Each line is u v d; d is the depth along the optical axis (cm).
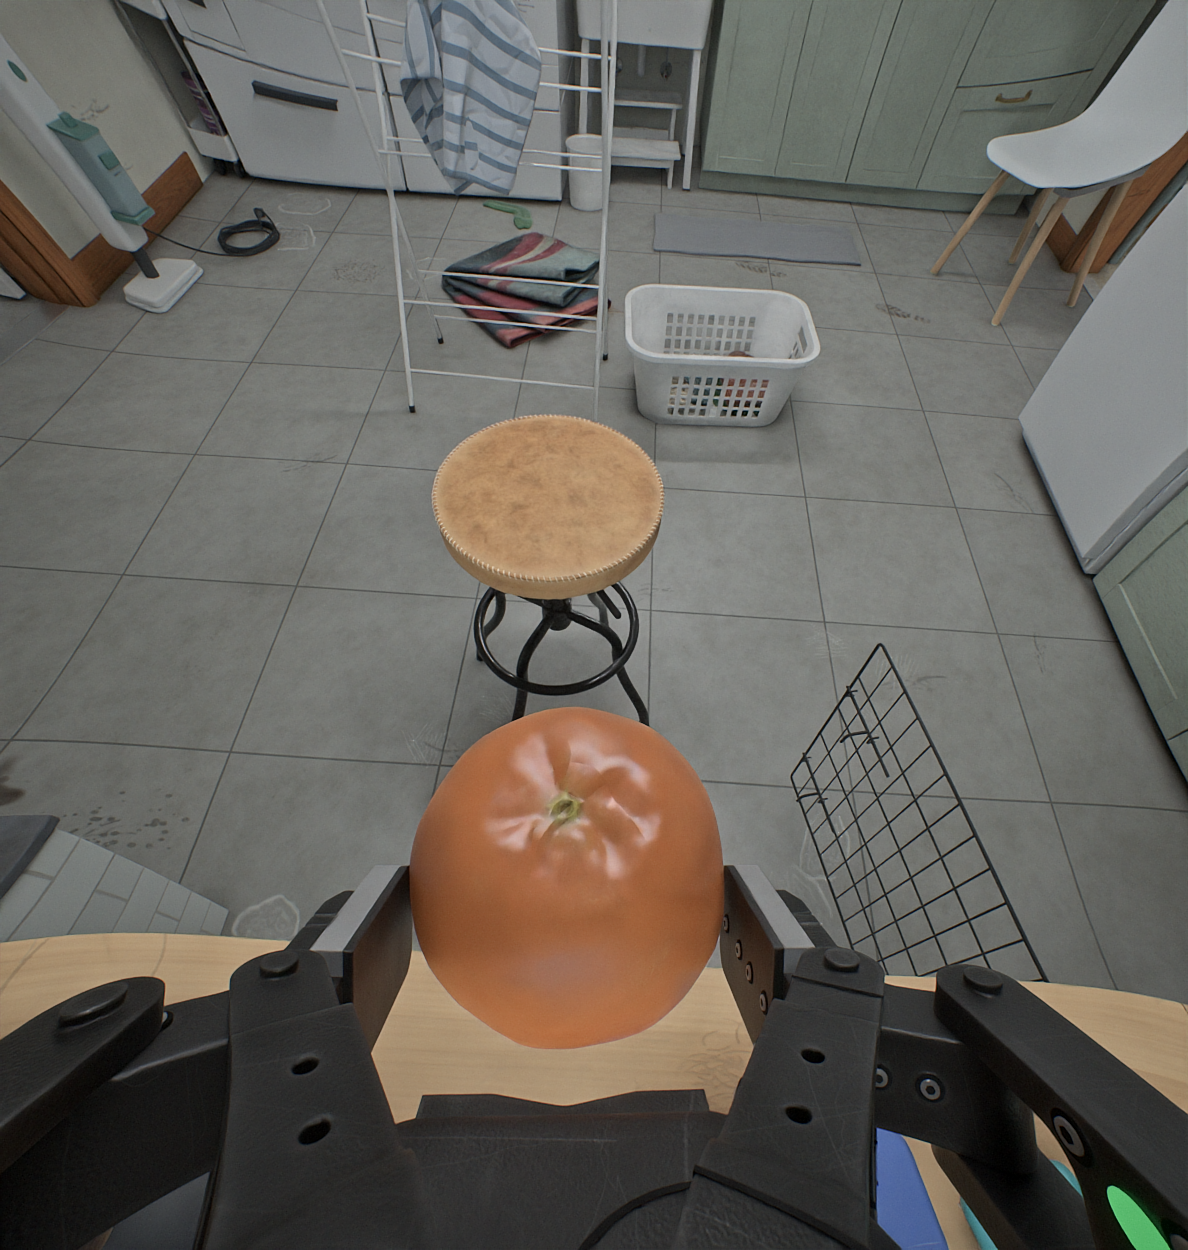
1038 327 262.3
